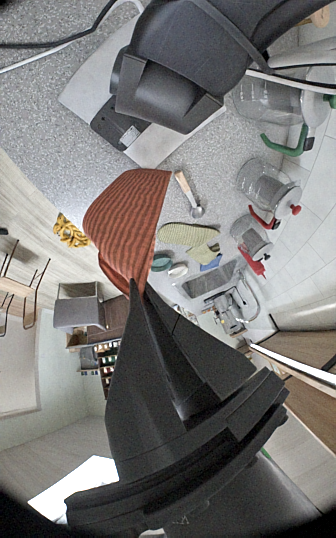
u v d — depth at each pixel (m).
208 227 0.424
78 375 1.871
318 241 0.284
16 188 0.585
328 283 0.276
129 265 0.080
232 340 1.958
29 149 0.110
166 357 0.056
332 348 0.195
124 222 0.097
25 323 0.787
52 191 0.178
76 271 1.581
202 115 0.069
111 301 2.459
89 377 1.918
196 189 0.301
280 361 0.322
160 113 0.070
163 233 0.373
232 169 0.283
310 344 0.296
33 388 1.266
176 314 0.060
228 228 0.470
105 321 2.011
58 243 1.147
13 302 1.474
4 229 0.702
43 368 1.297
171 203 0.310
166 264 0.501
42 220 0.889
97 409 1.473
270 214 0.464
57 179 0.169
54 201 0.193
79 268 1.561
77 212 0.234
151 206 0.113
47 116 0.093
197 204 0.339
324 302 0.300
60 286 1.685
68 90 0.077
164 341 0.056
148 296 0.069
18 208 0.690
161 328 0.057
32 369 1.544
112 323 2.190
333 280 0.255
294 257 0.411
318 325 0.335
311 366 0.197
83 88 0.084
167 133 0.176
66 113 0.104
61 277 1.547
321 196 0.227
